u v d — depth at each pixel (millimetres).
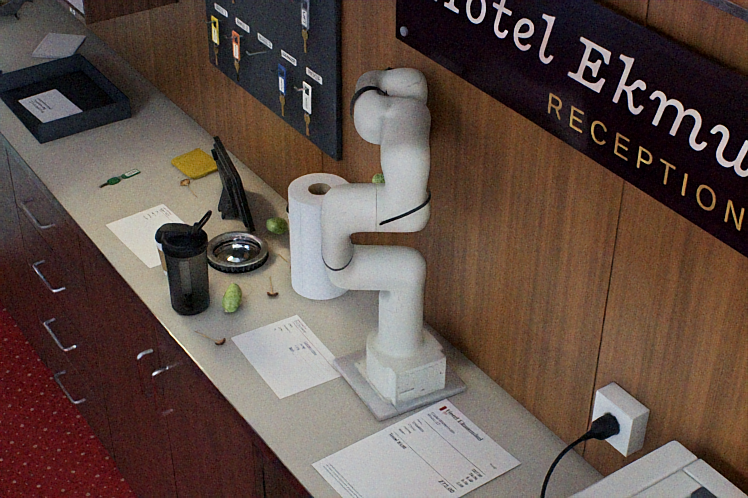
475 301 2269
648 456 1791
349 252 2101
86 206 2795
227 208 2793
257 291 2534
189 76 3063
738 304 1687
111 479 3321
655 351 1874
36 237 3148
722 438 1806
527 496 2064
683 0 1586
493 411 2239
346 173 2530
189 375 2437
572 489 2078
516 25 1851
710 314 1742
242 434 2285
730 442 1793
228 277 2573
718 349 1751
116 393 2972
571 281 1999
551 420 2183
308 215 2396
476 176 2132
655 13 1638
